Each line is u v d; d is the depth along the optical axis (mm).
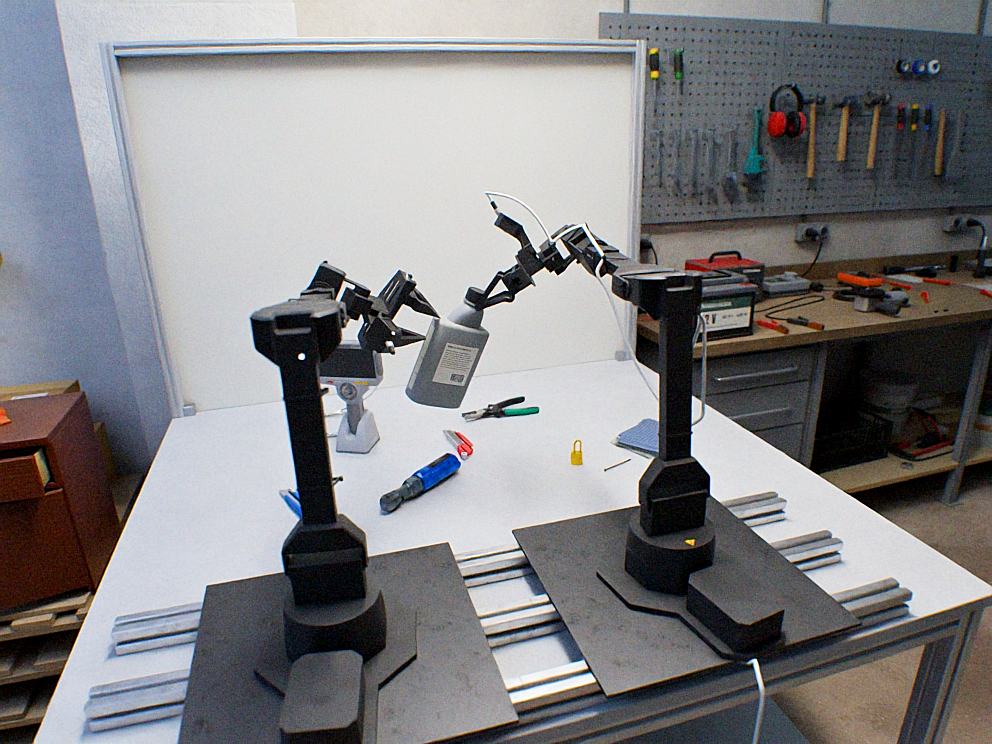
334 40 1555
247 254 1684
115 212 1778
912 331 2396
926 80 2773
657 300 872
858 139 2768
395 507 1254
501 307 1929
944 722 1070
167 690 795
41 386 2081
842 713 1787
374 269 1789
